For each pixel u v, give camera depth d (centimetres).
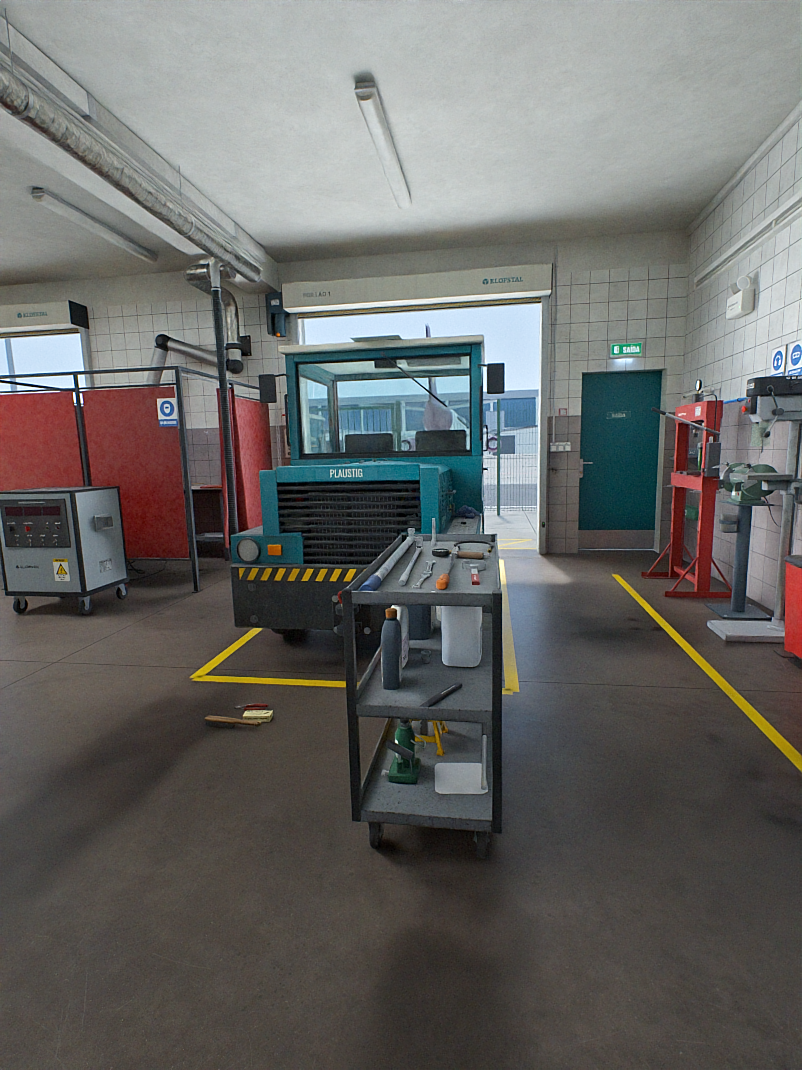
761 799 189.1
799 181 363.5
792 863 160.1
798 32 295.8
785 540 336.4
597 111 361.3
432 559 211.4
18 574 430.4
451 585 170.4
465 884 155.4
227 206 485.9
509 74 323.3
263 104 345.3
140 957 135.3
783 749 219.2
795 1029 115.0
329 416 495.0
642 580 497.1
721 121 376.1
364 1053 112.5
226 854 169.5
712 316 505.8
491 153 409.5
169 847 173.1
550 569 551.0
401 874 159.7
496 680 150.2
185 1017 120.6
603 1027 116.3
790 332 374.6
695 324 547.6
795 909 144.4
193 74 316.5
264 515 302.4
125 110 347.8
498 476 991.2
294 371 394.0
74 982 129.3
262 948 136.9
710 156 421.8
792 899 147.5
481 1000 122.7
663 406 601.7
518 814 184.5
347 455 398.3
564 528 630.4
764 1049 111.3
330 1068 109.9
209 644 357.9
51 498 415.3
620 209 512.7
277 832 178.7
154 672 313.8
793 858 162.0
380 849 169.9
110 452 488.7
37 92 295.5
